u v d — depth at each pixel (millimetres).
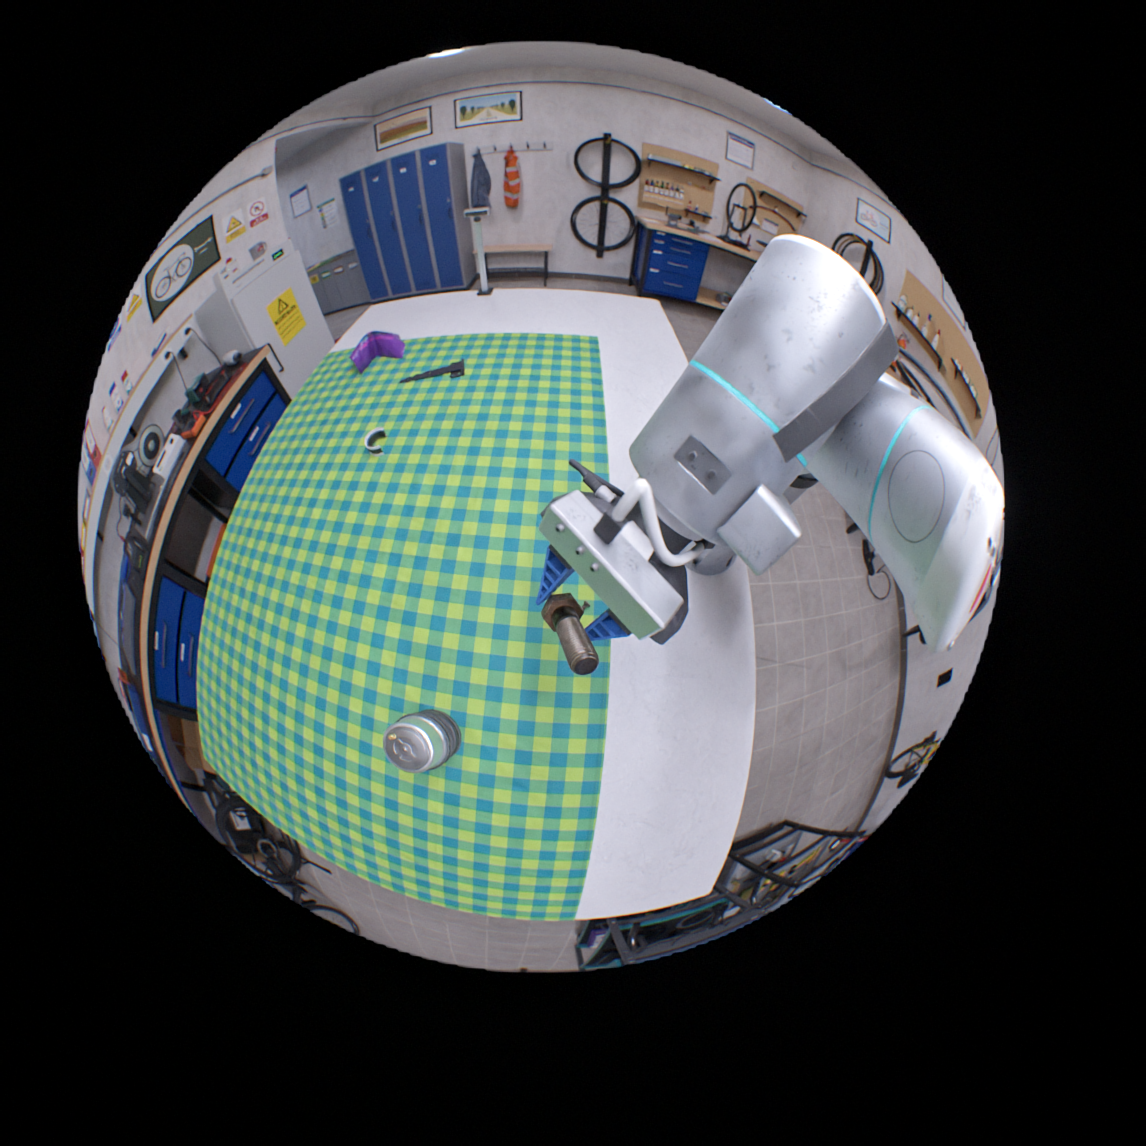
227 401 737
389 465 646
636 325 941
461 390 761
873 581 1190
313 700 395
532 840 295
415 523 576
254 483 637
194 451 605
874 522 98
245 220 566
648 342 885
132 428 383
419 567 533
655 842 276
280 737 339
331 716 386
